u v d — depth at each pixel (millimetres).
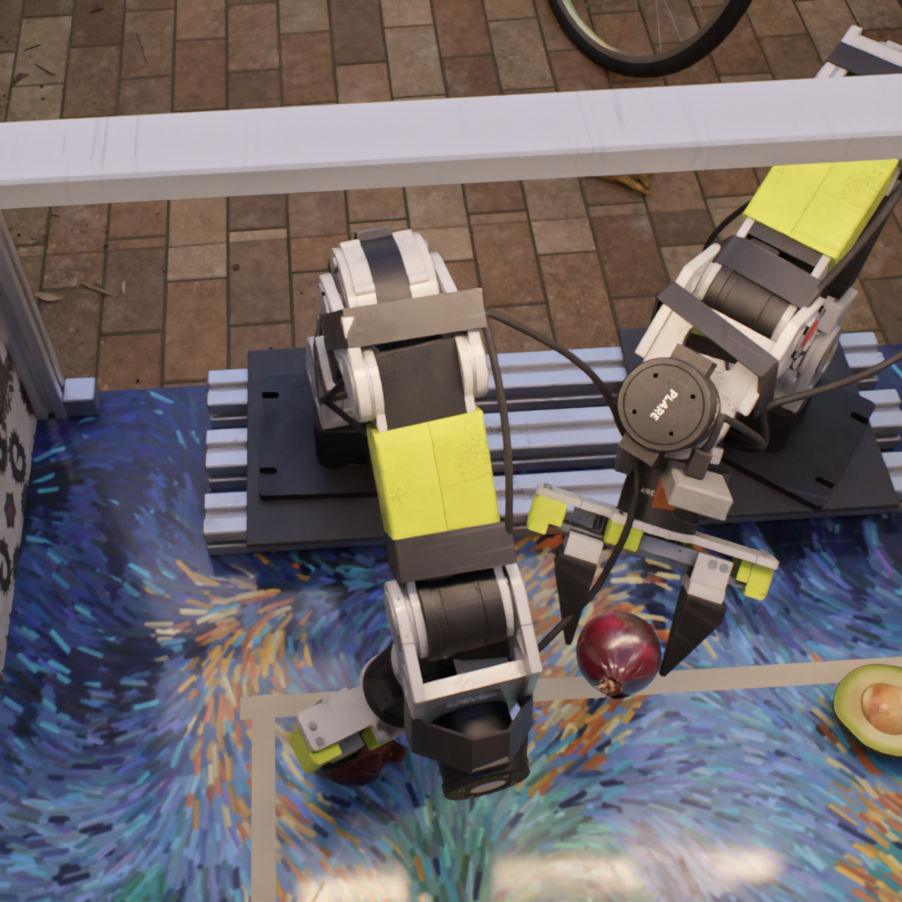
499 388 698
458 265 2237
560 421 1086
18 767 947
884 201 859
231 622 1018
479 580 723
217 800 928
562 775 935
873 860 893
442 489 710
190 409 1151
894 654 989
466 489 712
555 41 2625
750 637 1001
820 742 946
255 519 1025
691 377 715
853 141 480
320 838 910
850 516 1068
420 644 717
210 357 2117
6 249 984
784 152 482
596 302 2176
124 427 1140
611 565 789
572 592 796
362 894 885
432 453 705
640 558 1047
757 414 754
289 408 1083
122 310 2186
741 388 746
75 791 935
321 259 2252
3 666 997
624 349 1127
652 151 478
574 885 886
